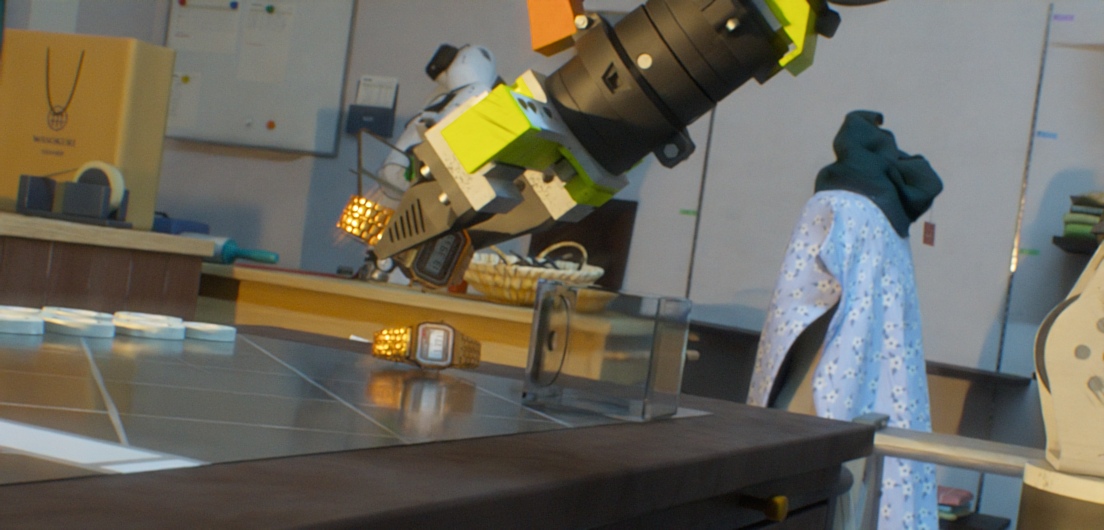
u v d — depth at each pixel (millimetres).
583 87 646
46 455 477
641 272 4788
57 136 2823
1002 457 2158
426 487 521
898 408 2739
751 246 4650
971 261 4392
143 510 412
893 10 4504
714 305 4691
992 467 2176
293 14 5311
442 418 742
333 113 5235
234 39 5405
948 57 4437
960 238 4407
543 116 618
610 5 4858
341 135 5233
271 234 5332
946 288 4418
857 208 2691
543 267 3010
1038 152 4329
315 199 5266
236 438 573
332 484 500
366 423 678
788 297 2700
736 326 4661
